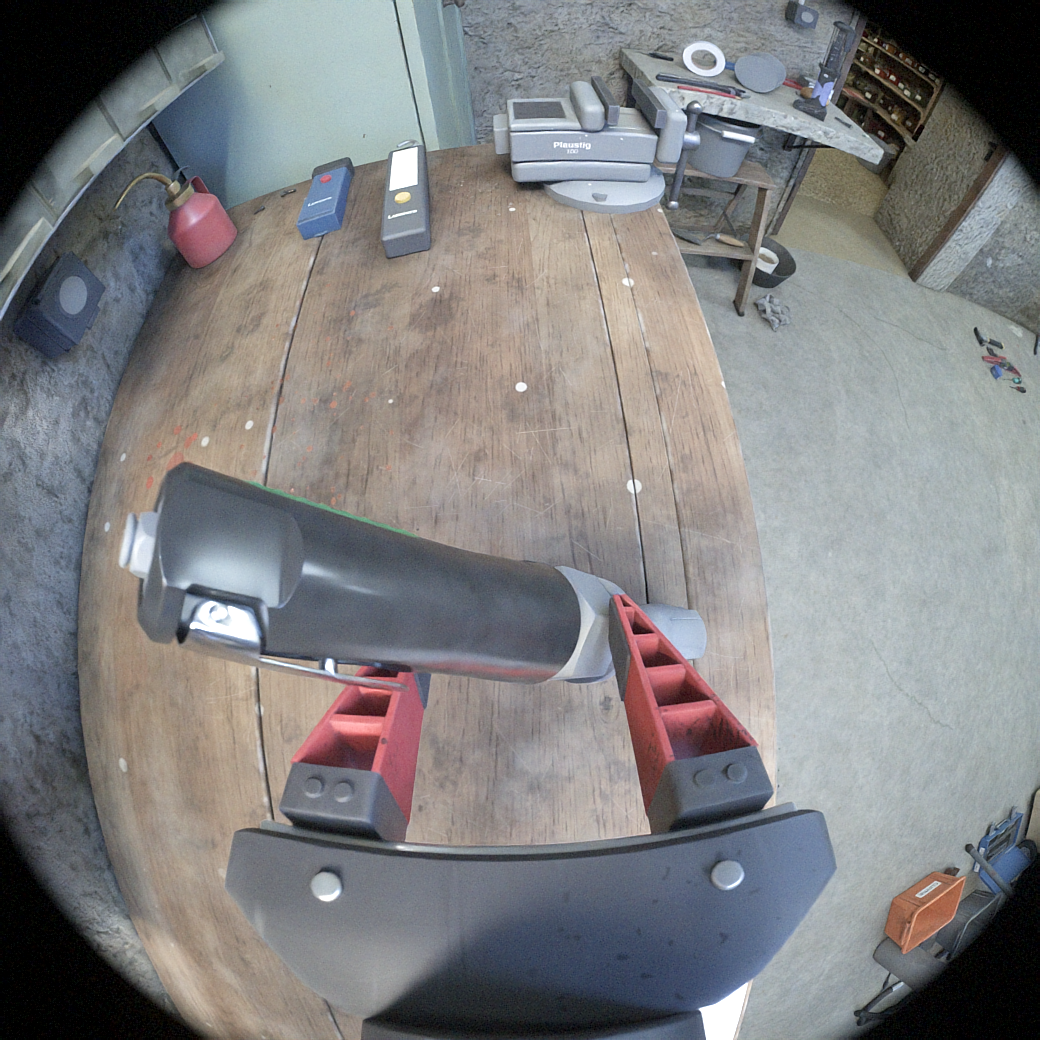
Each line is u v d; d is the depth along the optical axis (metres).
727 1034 0.177
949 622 1.089
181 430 0.342
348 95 0.355
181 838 0.244
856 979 0.708
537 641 0.116
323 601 0.072
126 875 0.222
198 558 0.057
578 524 0.309
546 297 0.361
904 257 1.510
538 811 0.260
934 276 1.403
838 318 1.407
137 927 0.200
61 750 0.234
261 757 0.270
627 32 0.694
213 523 0.060
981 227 0.962
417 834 0.256
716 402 0.331
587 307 0.357
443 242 0.385
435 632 0.092
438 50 0.435
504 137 0.334
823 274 1.474
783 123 0.676
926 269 1.382
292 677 0.285
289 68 0.284
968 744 0.958
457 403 0.335
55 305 0.204
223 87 0.270
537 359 0.343
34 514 0.255
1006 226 0.882
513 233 0.385
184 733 0.271
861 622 1.115
